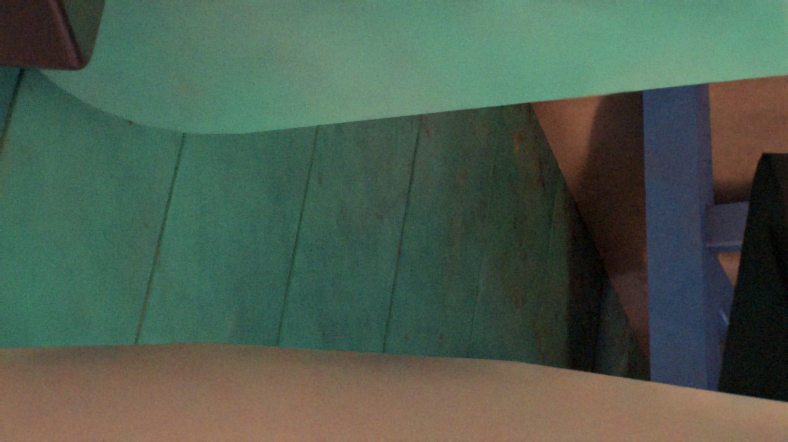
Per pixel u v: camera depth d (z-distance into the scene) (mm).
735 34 480
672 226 1495
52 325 981
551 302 1751
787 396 63
